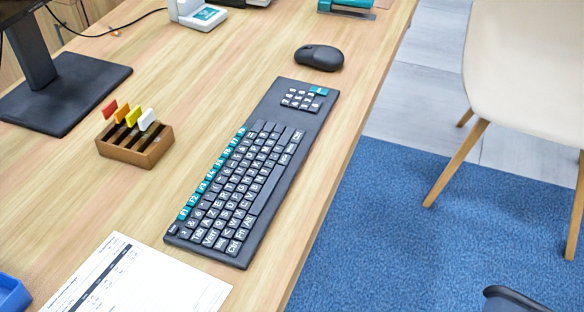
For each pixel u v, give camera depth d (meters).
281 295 0.664
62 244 0.722
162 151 0.847
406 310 1.444
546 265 1.555
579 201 1.479
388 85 2.238
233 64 1.058
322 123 0.900
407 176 1.831
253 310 0.648
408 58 2.397
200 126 0.912
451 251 1.592
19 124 0.903
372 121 2.057
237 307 0.651
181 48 1.103
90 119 0.926
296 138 0.859
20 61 0.919
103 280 0.678
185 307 0.649
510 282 1.511
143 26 1.172
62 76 1.001
